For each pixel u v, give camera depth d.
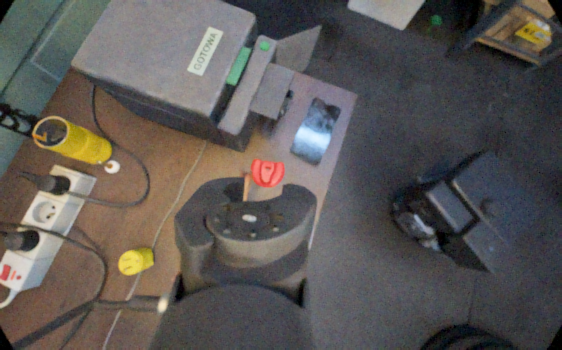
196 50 0.361
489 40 1.418
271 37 0.993
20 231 0.384
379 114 1.372
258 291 0.084
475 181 0.896
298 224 0.117
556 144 1.434
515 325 1.205
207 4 0.378
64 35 0.479
